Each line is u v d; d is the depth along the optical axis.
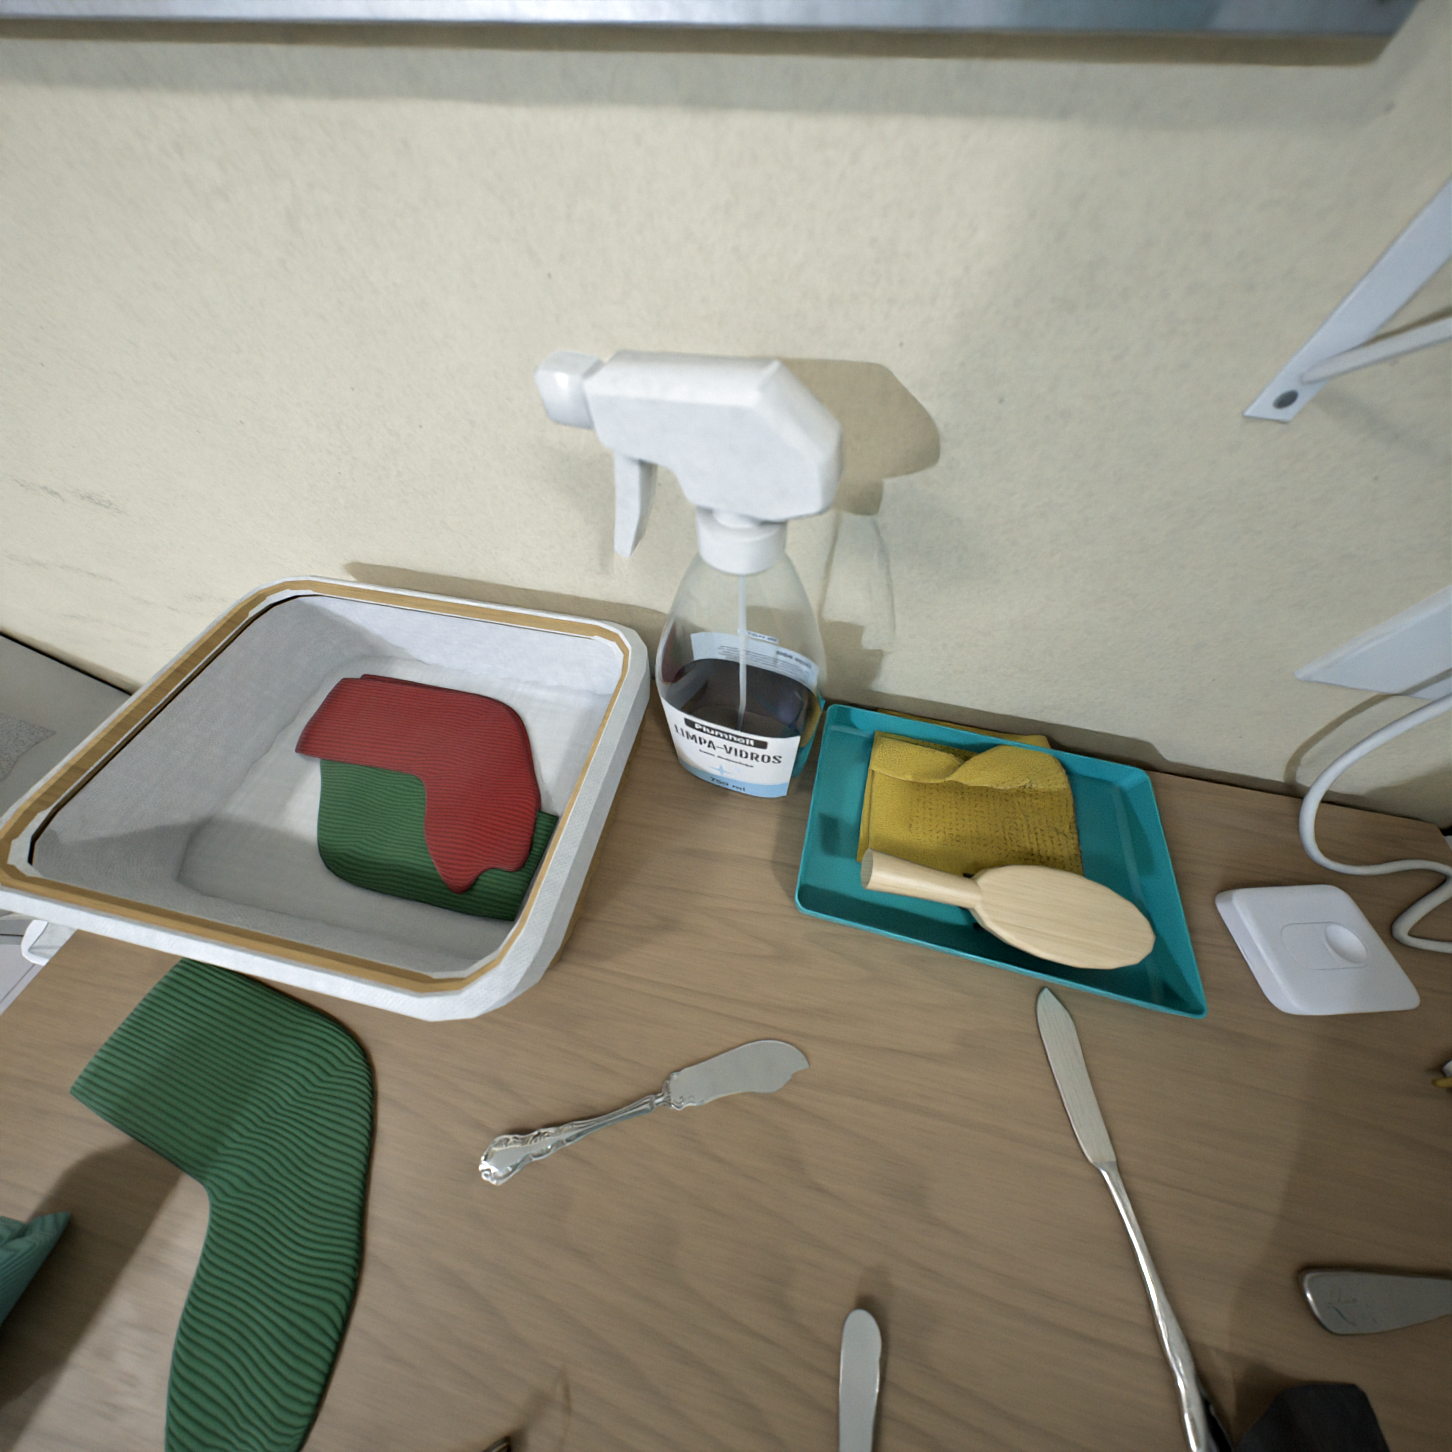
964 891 0.263
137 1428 0.190
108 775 0.275
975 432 0.195
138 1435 0.189
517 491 0.275
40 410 0.303
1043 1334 0.203
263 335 0.226
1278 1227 0.221
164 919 0.218
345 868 0.301
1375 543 0.198
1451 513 0.182
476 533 0.313
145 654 0.688
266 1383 0.193
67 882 0.245
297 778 0.340
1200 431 0.178
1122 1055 0.256
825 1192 0.227
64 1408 0.192
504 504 0.285
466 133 0.152
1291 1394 0.191
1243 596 0.231
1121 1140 0.237
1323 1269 0.211
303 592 0.342
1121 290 0.150
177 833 0.307
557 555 0.314
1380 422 0.164
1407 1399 0.194
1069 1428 0.190
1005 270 0.152
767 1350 0.201
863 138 0.135
